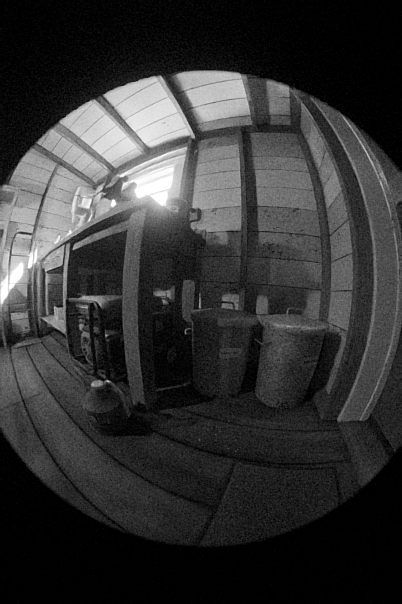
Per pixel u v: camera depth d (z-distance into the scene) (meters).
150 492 0.210
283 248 0.929
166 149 1.039
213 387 0.711
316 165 0.641
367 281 0.375
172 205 0.682
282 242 0.926
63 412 0.397
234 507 0.175
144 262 0.518
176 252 1.018
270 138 0.784
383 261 0.319
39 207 0.882
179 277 1.167
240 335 0.676
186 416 0.575
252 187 0.936
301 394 0.592
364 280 0.380
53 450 0.207
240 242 1.024
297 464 0.291
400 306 0.292
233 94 0.425
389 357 0.320
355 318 0.407
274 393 0.622
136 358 0.543
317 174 0.669
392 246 0.288
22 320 0.975
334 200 0.574
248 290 1.043
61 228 1.306
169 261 1.222
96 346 0.630
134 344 0.538
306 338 0.541
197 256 0.959
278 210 0.901
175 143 1.026
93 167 1.174
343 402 0.428
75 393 0.547
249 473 0.288
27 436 0.181
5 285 0.728
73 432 0.327
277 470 0.280
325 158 0.486
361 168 0.265
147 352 0.579
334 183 0.507
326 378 0.680
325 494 0.133
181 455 0.369
